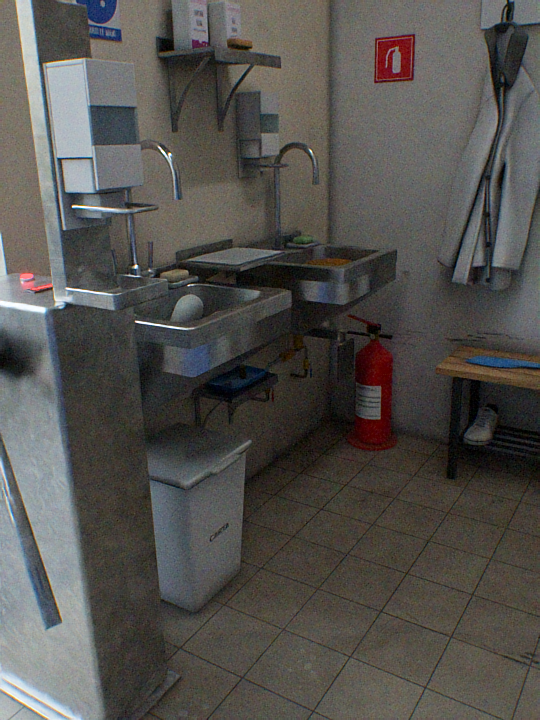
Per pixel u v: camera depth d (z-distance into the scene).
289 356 2.577
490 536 2.210
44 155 1.136
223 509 1.898
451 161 2.547
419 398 2.898
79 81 1.055
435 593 1.943
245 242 2.366
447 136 2.529
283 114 2.455
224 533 1.930
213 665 1.701
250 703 1.583
